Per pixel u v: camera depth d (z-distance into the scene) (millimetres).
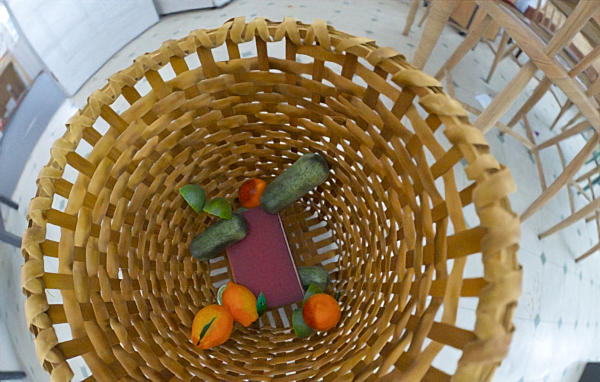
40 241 97
